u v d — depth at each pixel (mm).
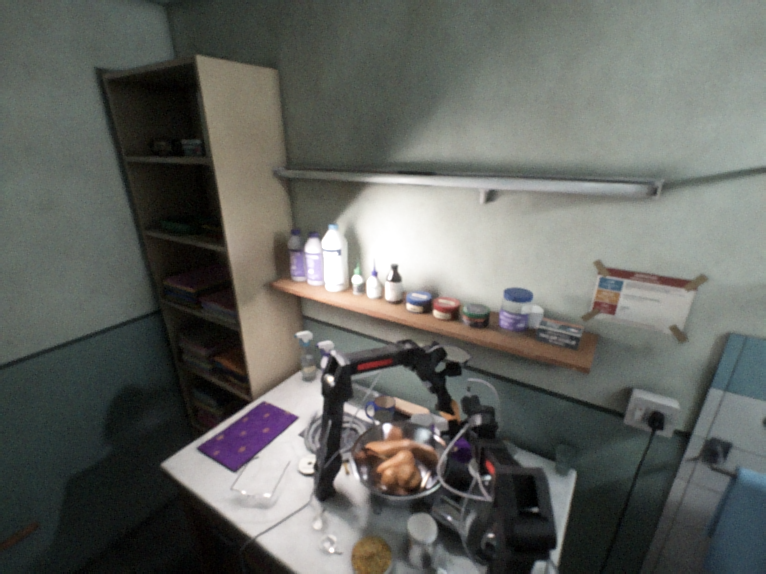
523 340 1031
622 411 1091
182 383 1935
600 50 859
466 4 975
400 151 1207
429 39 1051
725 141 796
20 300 1372
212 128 1204
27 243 1357
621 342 1033
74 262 1485
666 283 932
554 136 963
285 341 1675
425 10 1033
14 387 1406
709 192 836
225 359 1676
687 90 803
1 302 1330
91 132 1449
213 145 1218
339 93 1260
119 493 1816
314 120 1350
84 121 1425
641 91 843
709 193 836
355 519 1065
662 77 817
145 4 1514
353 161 1316
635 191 847
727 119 784
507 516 638
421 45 1068
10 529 1481
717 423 964
